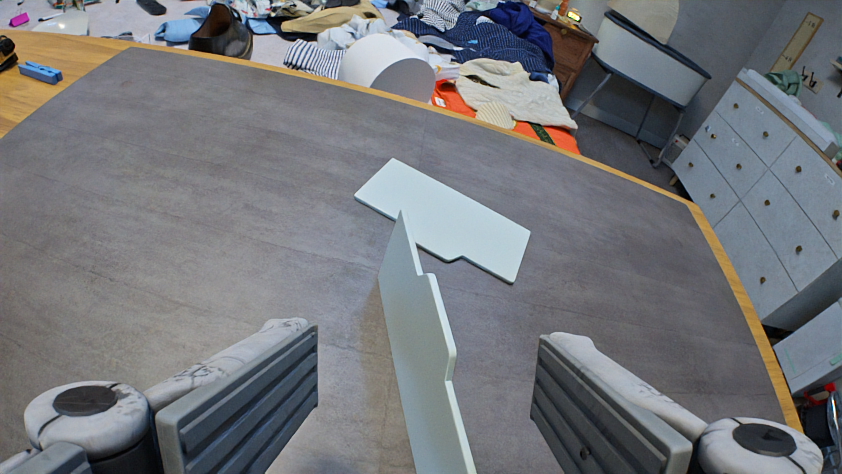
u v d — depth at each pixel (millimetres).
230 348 66
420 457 138
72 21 553
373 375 169
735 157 1710
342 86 347
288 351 74
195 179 215
